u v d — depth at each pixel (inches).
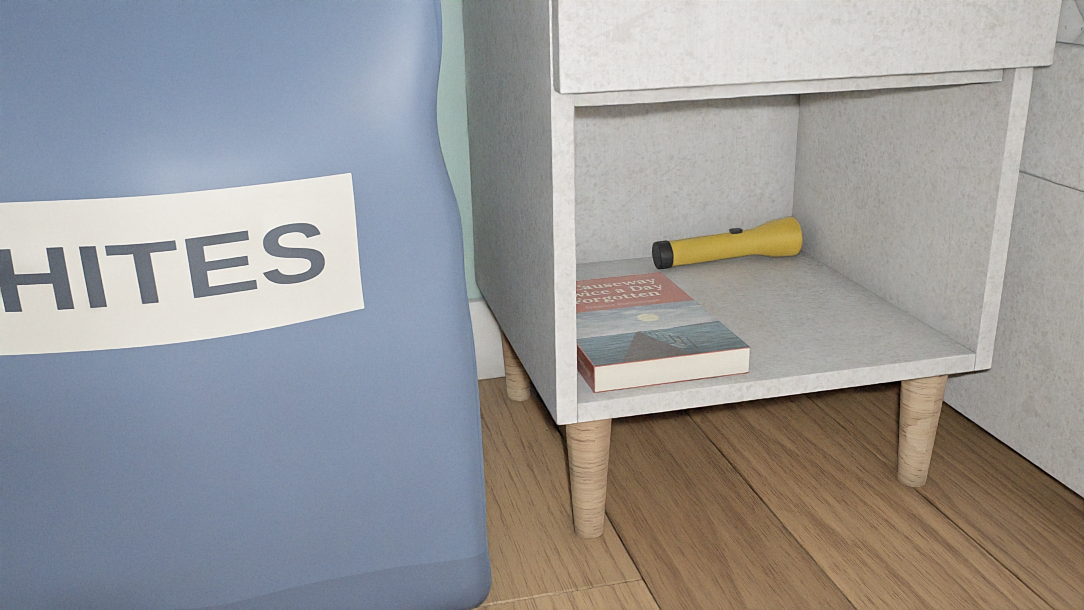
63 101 21.67
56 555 24.93
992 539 31.84
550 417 40.64
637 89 25.93
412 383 25.69
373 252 24.41
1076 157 30.38
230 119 22.41
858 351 32.65
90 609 25.93
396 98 23.57
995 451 37.22
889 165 36.04
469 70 38.05
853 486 35.04
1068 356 31.78
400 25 23.30
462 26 39.22
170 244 22.12
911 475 34.79
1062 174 31.01
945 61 27.71
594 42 25.20
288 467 25.43
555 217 27.33
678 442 38.38
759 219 43.42
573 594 29.60
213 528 25.27
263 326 23.57
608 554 31.49
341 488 26.18
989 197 30.92
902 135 35.07
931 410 33.70
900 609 28.65
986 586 29.56
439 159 24.52
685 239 41.02
